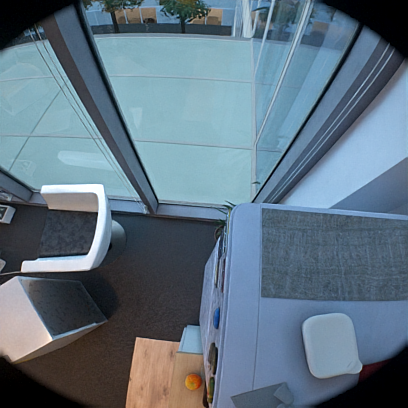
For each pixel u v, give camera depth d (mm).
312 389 378
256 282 480
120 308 1907
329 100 808
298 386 383
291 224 538
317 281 479
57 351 1719
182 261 2101
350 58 655
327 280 479
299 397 372
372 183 723
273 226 536
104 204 1598
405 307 448
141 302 1935
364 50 572
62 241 1745
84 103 860
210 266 1193
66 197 1734
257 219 545
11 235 2183
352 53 640
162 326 1848
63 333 1197
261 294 467
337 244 516
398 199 815
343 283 476
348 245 515
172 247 2160
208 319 851
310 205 1150
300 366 402
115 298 1944
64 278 2010
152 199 2033
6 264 2047
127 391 1597
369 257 502
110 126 1028
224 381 392
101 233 1501
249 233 529
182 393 936
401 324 430
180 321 1869
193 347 1164
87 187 1675
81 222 1824
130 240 2186
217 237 2022
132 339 1795
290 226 536
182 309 1914
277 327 438
